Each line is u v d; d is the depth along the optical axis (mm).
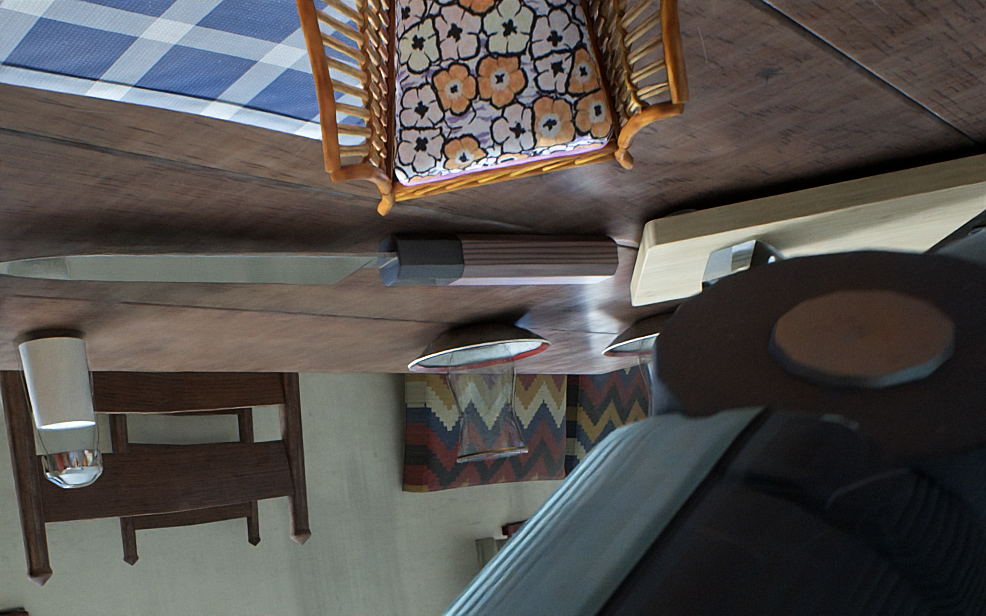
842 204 461
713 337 53
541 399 2638
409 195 250
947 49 335
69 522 1807
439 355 768
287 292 537
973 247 57
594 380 2813
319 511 2252
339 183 378
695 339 53
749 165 432
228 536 2065
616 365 1081
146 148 319
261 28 252
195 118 302
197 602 2004
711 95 345
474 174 236
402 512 2451
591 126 216
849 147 427
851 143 422
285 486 1210
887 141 427
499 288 605
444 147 220
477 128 218
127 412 1061
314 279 474
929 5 299
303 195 386
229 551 2066
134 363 672
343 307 594
